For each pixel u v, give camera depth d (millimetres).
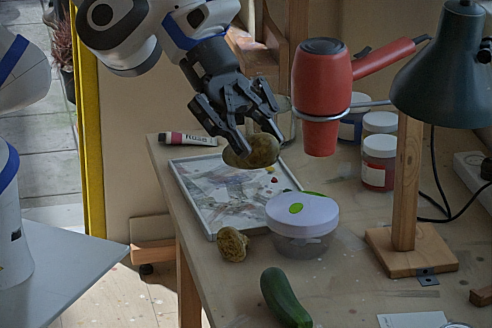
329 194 2352
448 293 2051
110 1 1786
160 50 1915
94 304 3411
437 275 2100
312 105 1949
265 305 2019
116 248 2199
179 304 2705
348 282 2080
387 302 2027
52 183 4036
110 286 3492
